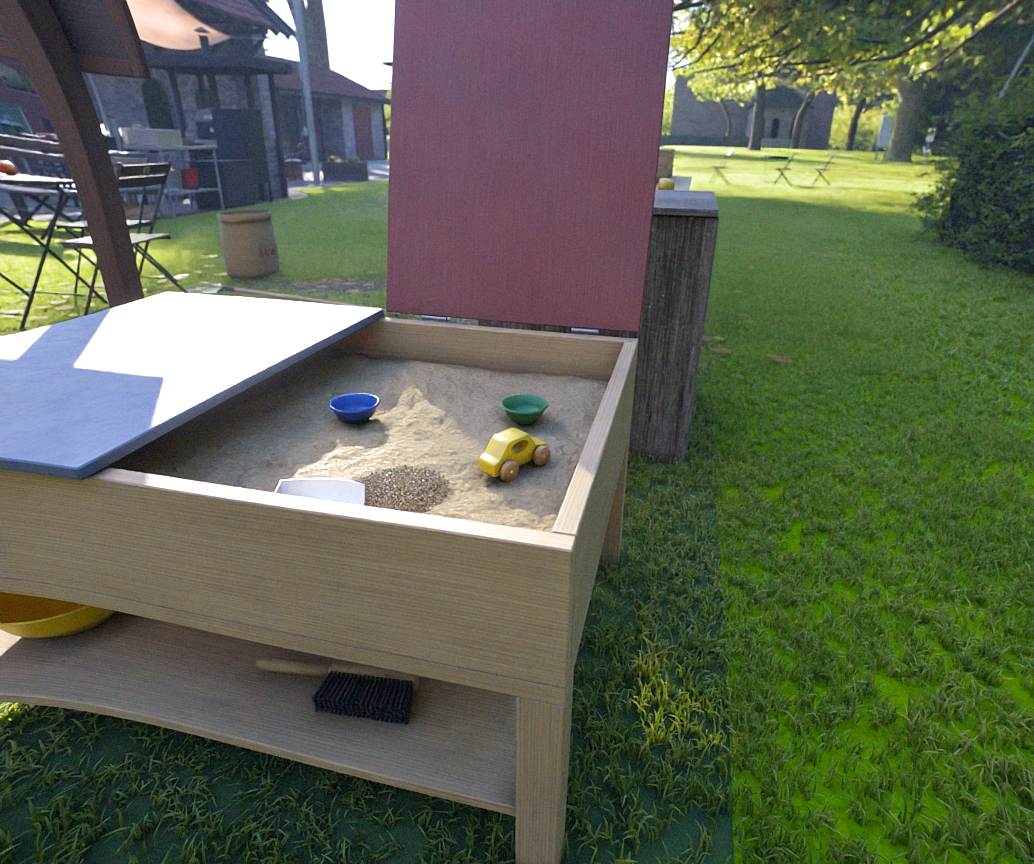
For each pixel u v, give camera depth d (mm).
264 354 1143
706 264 1778
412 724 966
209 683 1029
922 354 3066
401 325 1443
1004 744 1112
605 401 1018
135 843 943
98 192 1710
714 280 4700
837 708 1136
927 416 2397
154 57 9166
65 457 770
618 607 1406
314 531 715
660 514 1775
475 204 1380
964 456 2113
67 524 813
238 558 762
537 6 1282
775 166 24393
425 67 1354
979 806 995
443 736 948
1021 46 26434
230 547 757
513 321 1406
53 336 1228
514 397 1177
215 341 1210
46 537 834
